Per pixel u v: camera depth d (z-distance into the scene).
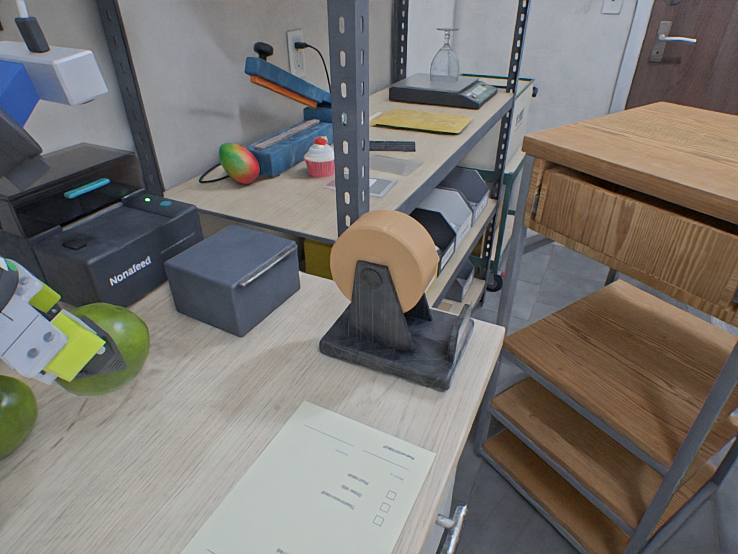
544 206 0.965
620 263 0.864
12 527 0.372
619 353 1.159
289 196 0.914
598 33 2.050
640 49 2.015
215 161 1.063
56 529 0.371
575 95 2.203
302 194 0.922
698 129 0.982
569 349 1.172
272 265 0.562
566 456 1.170
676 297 0.798
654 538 1.228
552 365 1.125
